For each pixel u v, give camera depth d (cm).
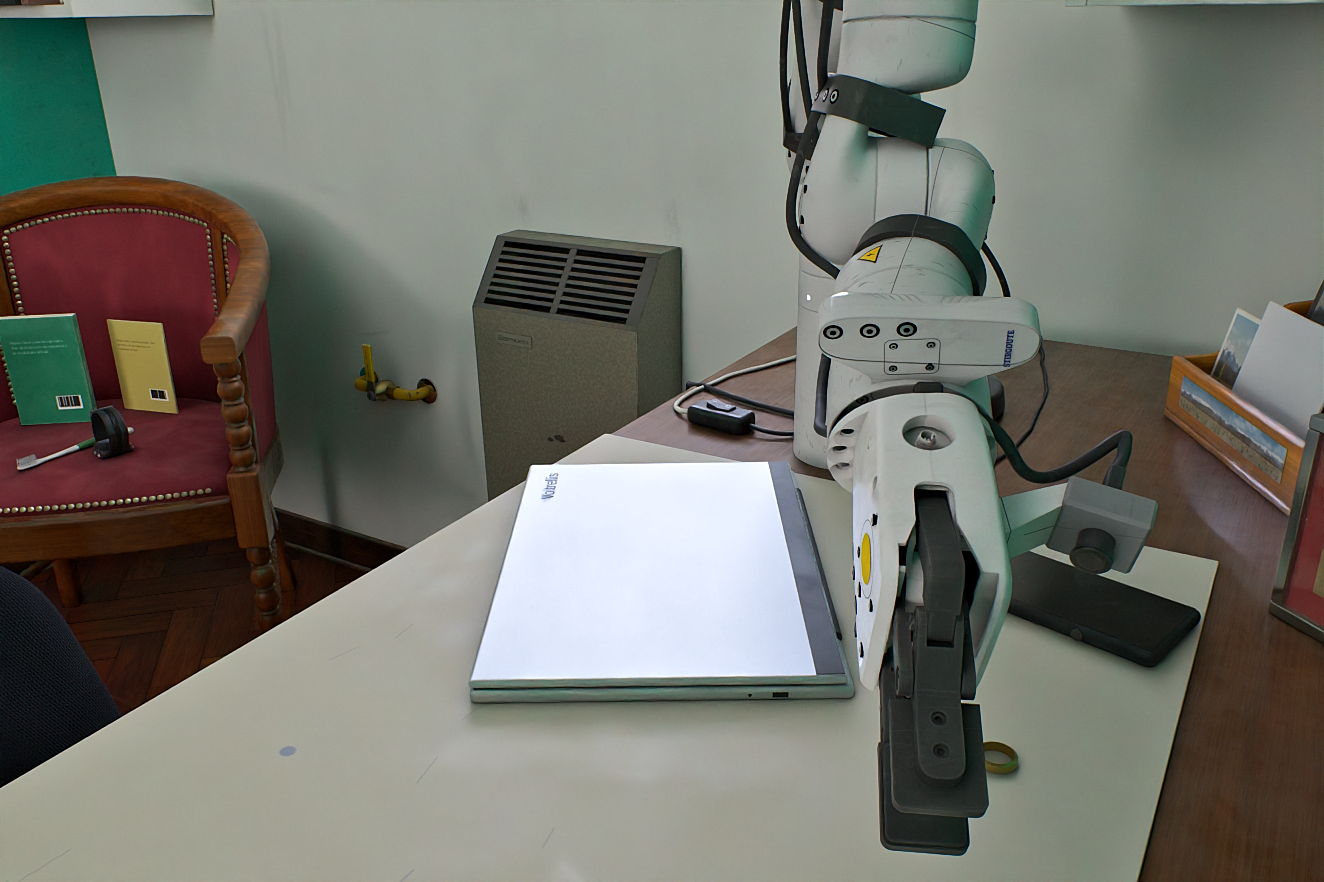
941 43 55.4
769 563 77.0
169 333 205.8
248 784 58.5
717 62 155.2
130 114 225.9
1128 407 110.5
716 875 51.9
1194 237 131.0
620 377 165.6
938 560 38.3
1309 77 120.0
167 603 222.1
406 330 205.1
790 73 150.2
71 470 170.5
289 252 214.8
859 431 48.4
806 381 95.8
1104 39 129.0
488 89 177.2
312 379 223.8
